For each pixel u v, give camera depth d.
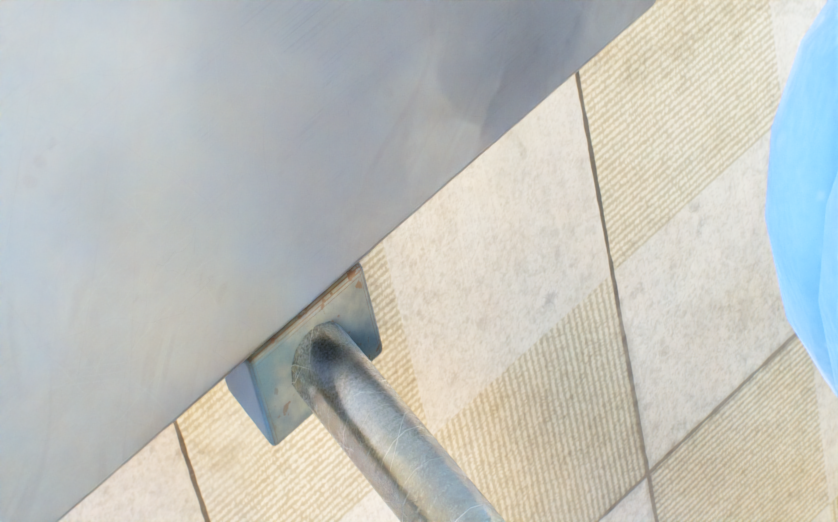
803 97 0.083
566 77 1.331
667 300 1.596
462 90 1.287
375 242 1.290
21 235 1.147
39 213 1.148
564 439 1.586
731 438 1.696
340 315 1.317
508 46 1.295
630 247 1.552
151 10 1.143
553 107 1.460
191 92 1.176
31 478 1.207
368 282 1.421
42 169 1.139
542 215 1.491
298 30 1.202
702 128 1.551
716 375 1.658
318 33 1.211
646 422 1.631
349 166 1.258
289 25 1.197
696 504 1.701
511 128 1.321
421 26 1.251
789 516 1.776
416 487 1.227
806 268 0.083
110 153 1.160
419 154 1.285
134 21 1.139
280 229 1.245
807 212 0.082
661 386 1.626
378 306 1.434
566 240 1.513
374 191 1.276
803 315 0.084
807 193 0.082
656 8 1.482
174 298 1.220
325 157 1.245
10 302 1.158
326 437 1.449
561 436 1.583
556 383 1.559
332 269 1.279
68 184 1.152
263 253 1.245
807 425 1.746
